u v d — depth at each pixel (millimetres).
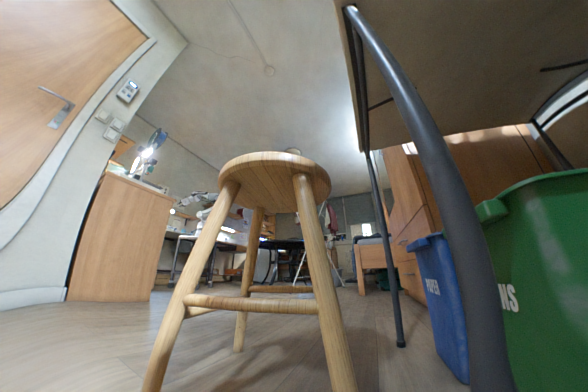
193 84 1992
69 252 620
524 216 117
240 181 366
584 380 80
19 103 496
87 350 270
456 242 93
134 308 749
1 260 433
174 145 2915
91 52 709
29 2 552
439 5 245
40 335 297
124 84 940
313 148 3286
